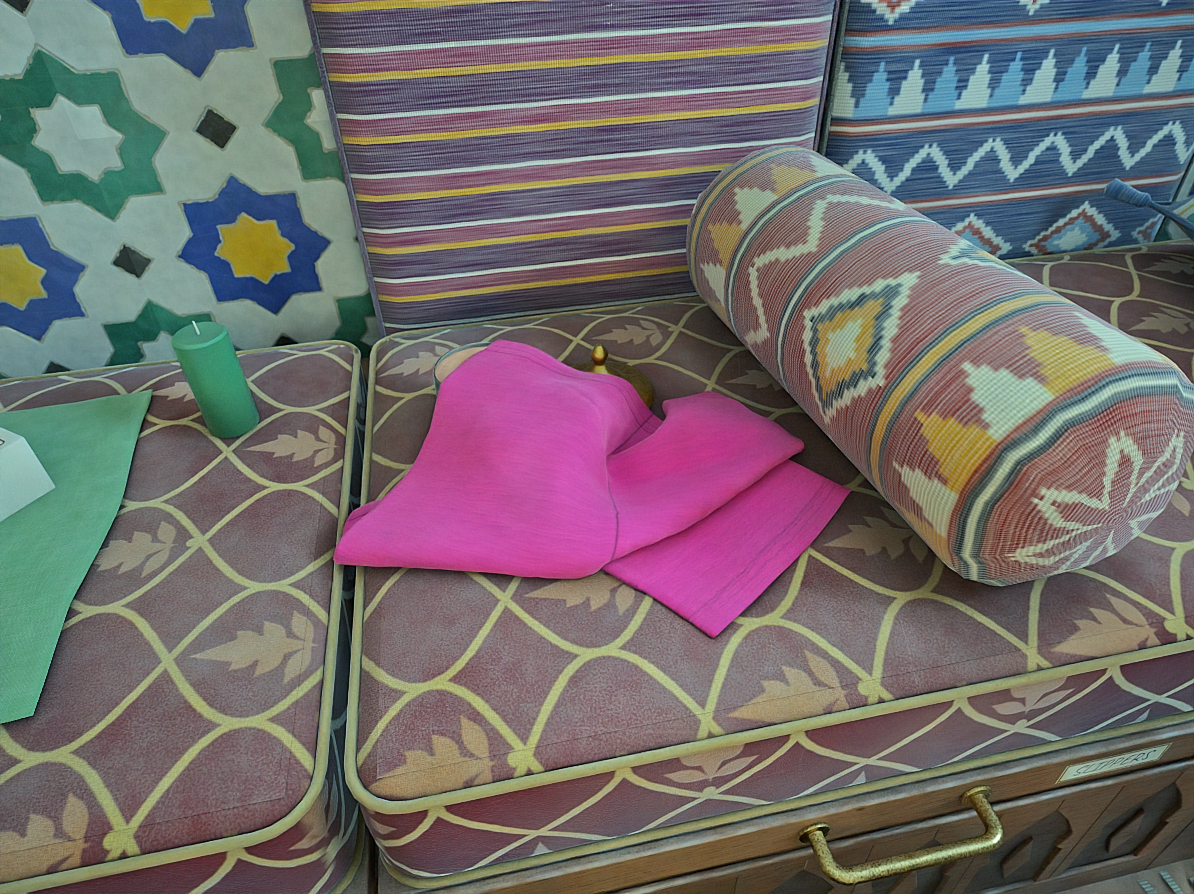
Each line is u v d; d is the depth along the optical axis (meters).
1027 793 0.574
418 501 0.549
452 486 0.549
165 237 0.825
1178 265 0.854
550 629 0.476
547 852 0.474
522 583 0.507
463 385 0.593
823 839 0.503
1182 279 0.826
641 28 0.685
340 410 0.689
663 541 0.527
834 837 0.526
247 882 0.416
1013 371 0.413
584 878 0.485
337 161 0.813
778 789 0.478
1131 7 0.764
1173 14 0.776
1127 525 0.432
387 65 0.662
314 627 0.497
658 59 0.704
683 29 0.692
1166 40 0.792
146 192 0.794
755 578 0.498
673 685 0.450
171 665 0.466
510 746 0.425
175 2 0.700
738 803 0.479
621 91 0.715
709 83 0.726
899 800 0.510
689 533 0.533
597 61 0.694
